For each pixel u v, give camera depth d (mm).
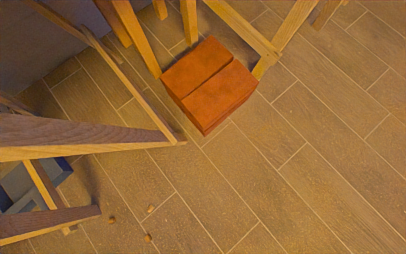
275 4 865
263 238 631
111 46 829
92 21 763
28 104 770
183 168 693
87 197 676
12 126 167
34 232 340
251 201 660
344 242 623
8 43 629
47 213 400
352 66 779
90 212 586
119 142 296
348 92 752
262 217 647
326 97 748
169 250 628
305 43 811
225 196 666
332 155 693
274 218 645
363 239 624
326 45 806
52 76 799
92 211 603
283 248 623
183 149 710
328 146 701
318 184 669
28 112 679
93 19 759
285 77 774
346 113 730
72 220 467
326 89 757
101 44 628
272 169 685
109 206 666
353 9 849
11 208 620
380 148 695
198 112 572
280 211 650
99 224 653
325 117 729
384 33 815
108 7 635
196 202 663
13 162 711
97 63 810
